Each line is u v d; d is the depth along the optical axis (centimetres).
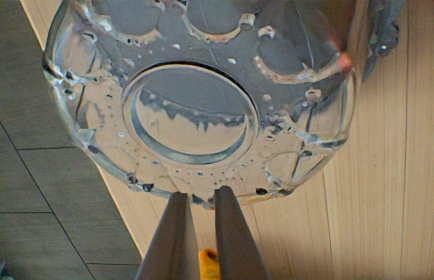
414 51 24.3
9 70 149.4
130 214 35.5
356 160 29.4
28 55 144.8
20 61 146.6
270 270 37.5
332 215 32.7
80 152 168.0
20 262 219.4
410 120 27.0
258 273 7.6
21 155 173.2
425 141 27.8
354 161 29.5
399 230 32.8
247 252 8.1
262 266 7.8
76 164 172.1
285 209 32.9
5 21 138.1
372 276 36.4
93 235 197.4
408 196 30.7
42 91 153.1
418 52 24.3
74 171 174.6
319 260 36.0
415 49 24.2
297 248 35.4
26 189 185.0
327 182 30.9
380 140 28.2
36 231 201.7
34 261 216.9
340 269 36.3
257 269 7.7
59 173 176.4
